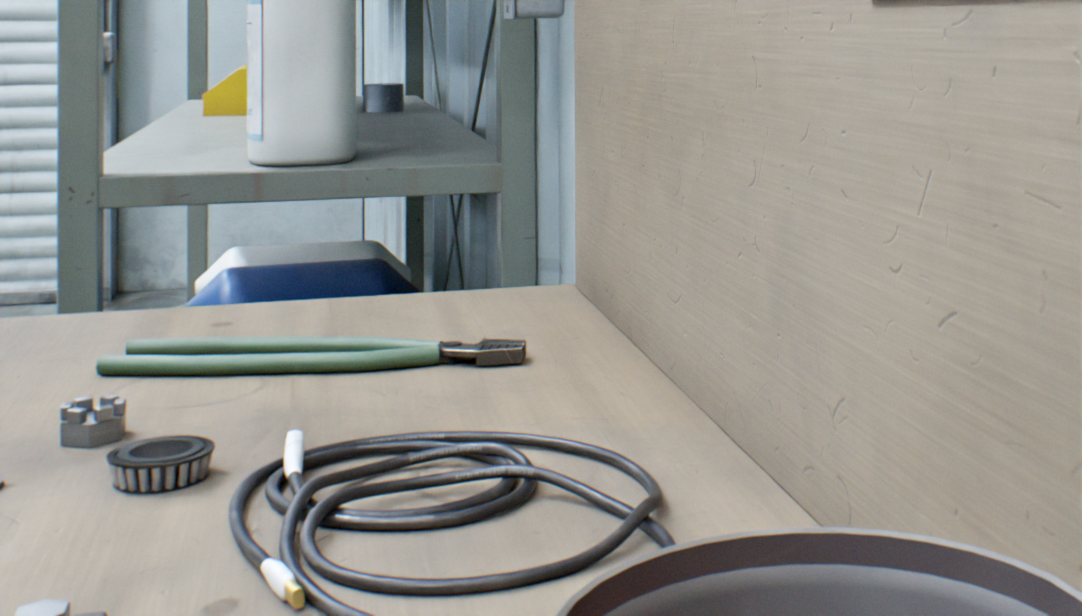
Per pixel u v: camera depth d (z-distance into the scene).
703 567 0.339
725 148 0.716
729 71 0.709
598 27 1.029
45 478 0.654
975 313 0.448
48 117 5.573
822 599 0.343
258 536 0.578
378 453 0.685
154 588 0.525
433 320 1.000
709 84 0.744
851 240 0.550
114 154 1.556
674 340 0.816
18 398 0.796
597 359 0.880
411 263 2.825
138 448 0.657
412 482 0.622
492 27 1.753
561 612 0.299
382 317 1.011
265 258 2.519
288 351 0.890
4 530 0.587
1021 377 0.419
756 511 0.604
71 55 1.312
